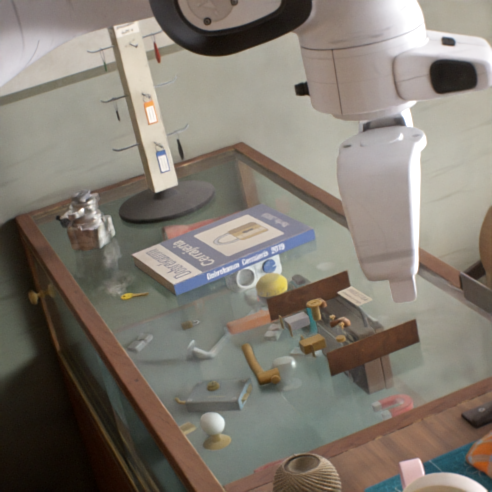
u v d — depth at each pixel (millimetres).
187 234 2351
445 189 3168
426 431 1552
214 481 1555
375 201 764
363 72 783
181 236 2348
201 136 2885
